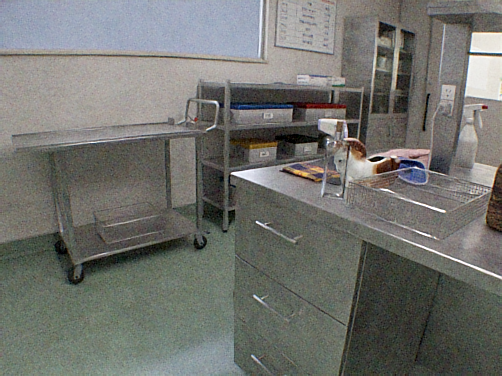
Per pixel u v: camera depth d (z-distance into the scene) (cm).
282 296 96.5
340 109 324.7
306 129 356.9
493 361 103.6
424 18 392.6
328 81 321.3
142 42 236.9
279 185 92.8
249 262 106.4
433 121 100.0
